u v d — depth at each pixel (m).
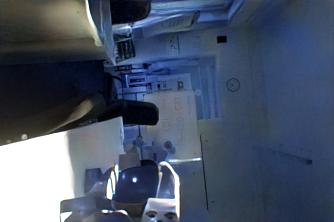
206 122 7.432
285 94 6.271
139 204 1.371
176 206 0.181
